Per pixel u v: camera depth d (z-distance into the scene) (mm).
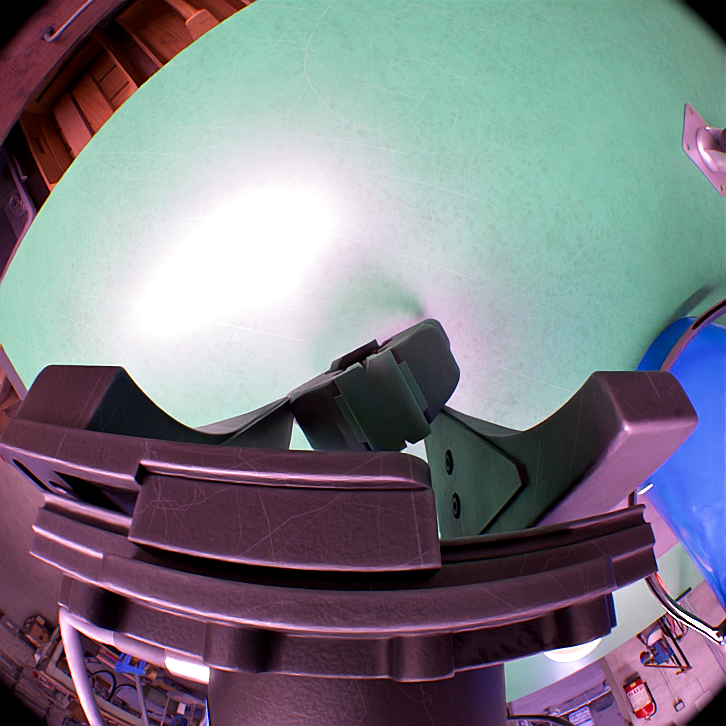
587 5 171
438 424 127
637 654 1585
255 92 218
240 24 191
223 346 284
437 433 128
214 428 89
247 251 260
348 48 207
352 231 259
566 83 212
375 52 209
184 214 248
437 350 128
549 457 55
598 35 186
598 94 213
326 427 121
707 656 1007
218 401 299
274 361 289
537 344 290
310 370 292
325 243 261
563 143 233
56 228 239
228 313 275
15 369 283
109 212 241
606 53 193
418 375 110
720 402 180
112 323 273
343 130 233
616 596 453
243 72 210
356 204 252
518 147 236
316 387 114
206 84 211
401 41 205
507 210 254
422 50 208
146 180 235
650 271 268
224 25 190
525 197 250
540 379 300
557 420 53
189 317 275
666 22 155
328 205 252
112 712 1145
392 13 194
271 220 254
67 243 245
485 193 250
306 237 259
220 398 298
